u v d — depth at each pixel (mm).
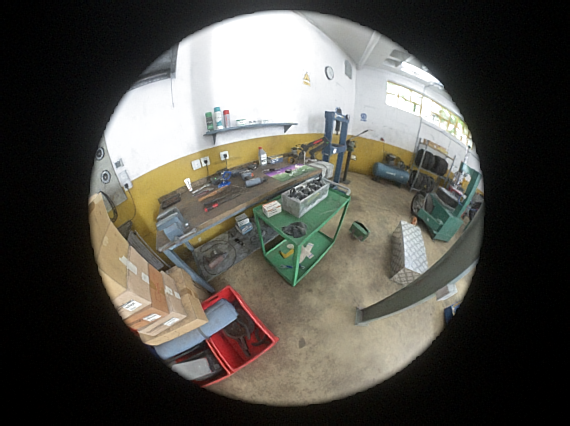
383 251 1434
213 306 632
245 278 1237
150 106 452
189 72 509
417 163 2534
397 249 1256
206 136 991
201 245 1351
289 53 931
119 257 207
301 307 996
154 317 257
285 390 330
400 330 583
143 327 196
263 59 838
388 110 2302
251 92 1035
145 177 698
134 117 386
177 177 954
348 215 2084
